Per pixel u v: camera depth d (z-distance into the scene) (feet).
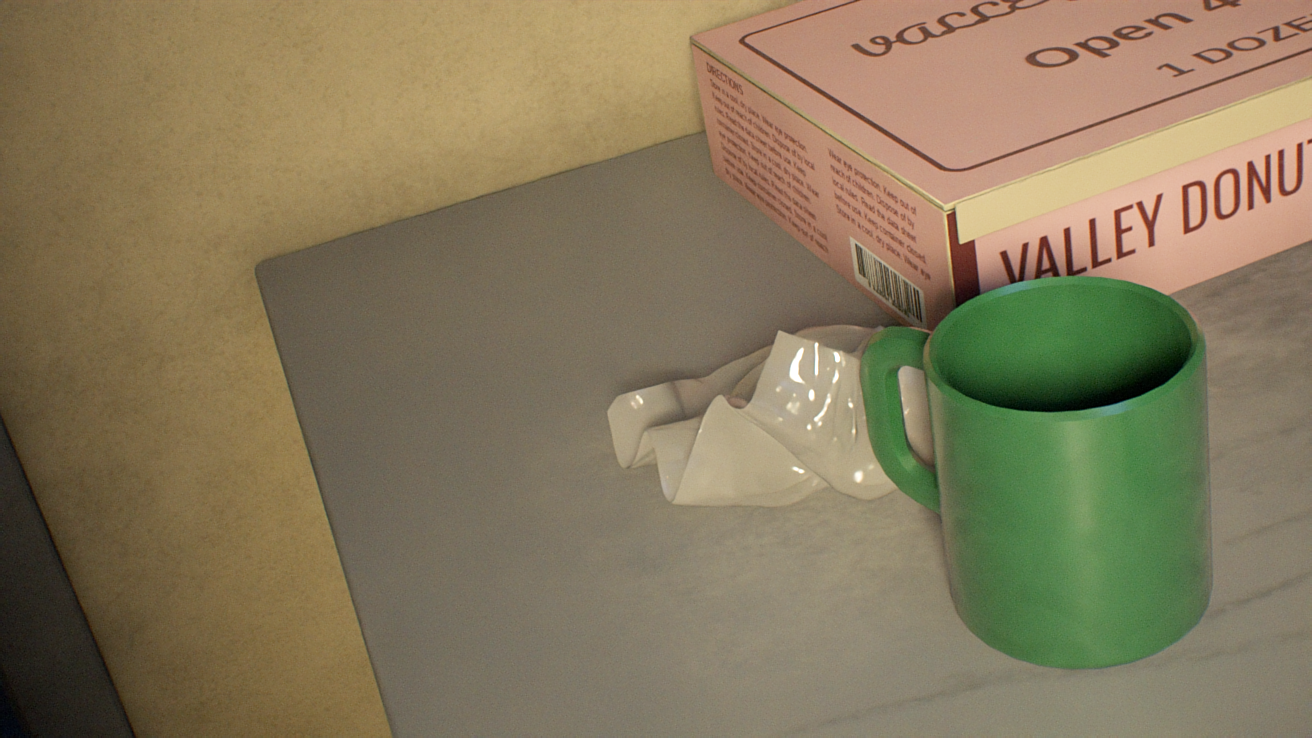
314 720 3.513
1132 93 2.415
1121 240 2.354
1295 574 1.884
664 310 2.632
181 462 3.189
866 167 2.408
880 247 2.455
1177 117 2.326
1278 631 1.813
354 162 3.057
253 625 3.378
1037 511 1.718
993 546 1.773
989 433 1.700
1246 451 2.087
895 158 2.365
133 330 3.057
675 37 3.149
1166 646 1.807
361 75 2.997
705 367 2.468
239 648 3.389
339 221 3.093
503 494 2.278
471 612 2.073
